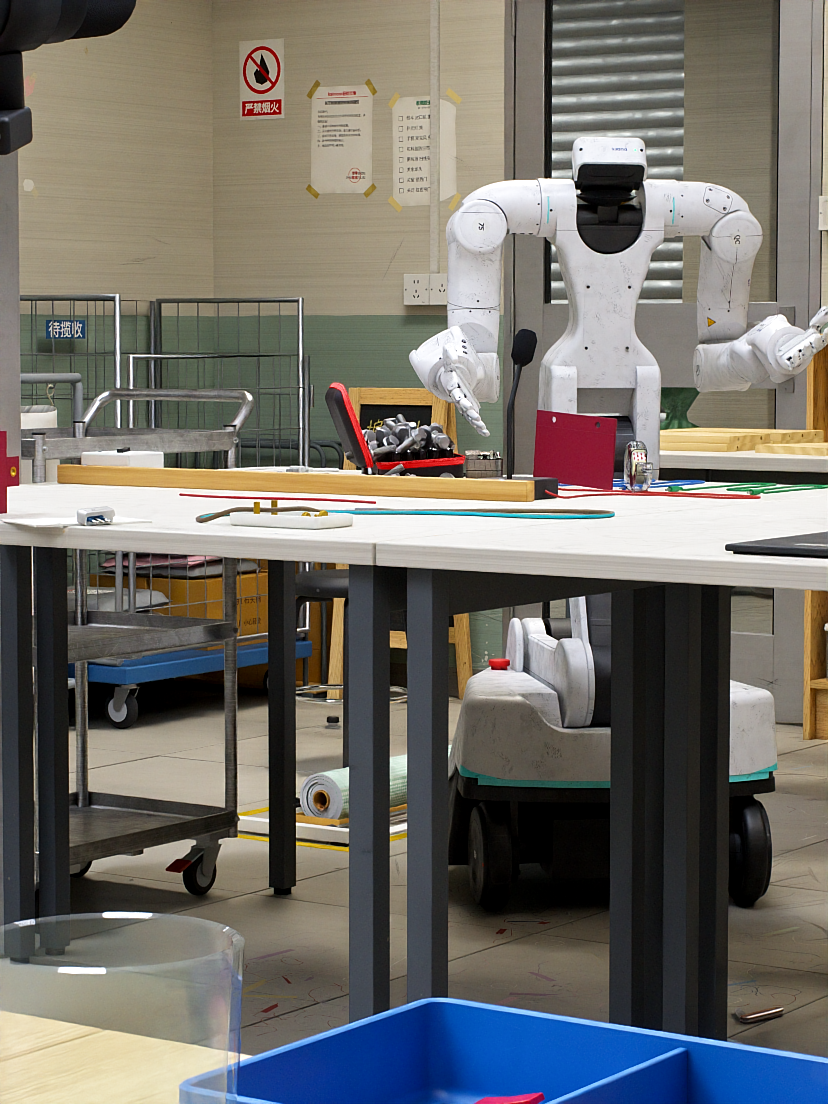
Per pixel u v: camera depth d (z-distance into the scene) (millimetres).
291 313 8164
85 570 5299
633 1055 851
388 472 4421
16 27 1332
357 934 3406
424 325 7908
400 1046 876
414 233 7908
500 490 4118
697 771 3859
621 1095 809
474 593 3404
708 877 3924
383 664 3387
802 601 7302
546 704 4962
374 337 8006
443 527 3562
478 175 7778
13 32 1332
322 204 8079
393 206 7941
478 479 4141
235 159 8244
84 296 7179
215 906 5021
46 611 4580
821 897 5105
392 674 8038
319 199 8084
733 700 4958
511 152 7709
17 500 4129
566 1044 864
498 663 5299
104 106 7890
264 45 8158
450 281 5038
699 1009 3945
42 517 3749
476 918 4922
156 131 8077
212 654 7477
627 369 5087
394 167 7931
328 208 8068
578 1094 790
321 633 7919
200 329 8277
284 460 8211
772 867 5391
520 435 7753
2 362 4544
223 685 8167
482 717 4921
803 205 7232
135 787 6339
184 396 5219
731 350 4919
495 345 5043
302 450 7780
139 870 5358
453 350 4478
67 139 7771
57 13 1350
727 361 5030
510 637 5339
